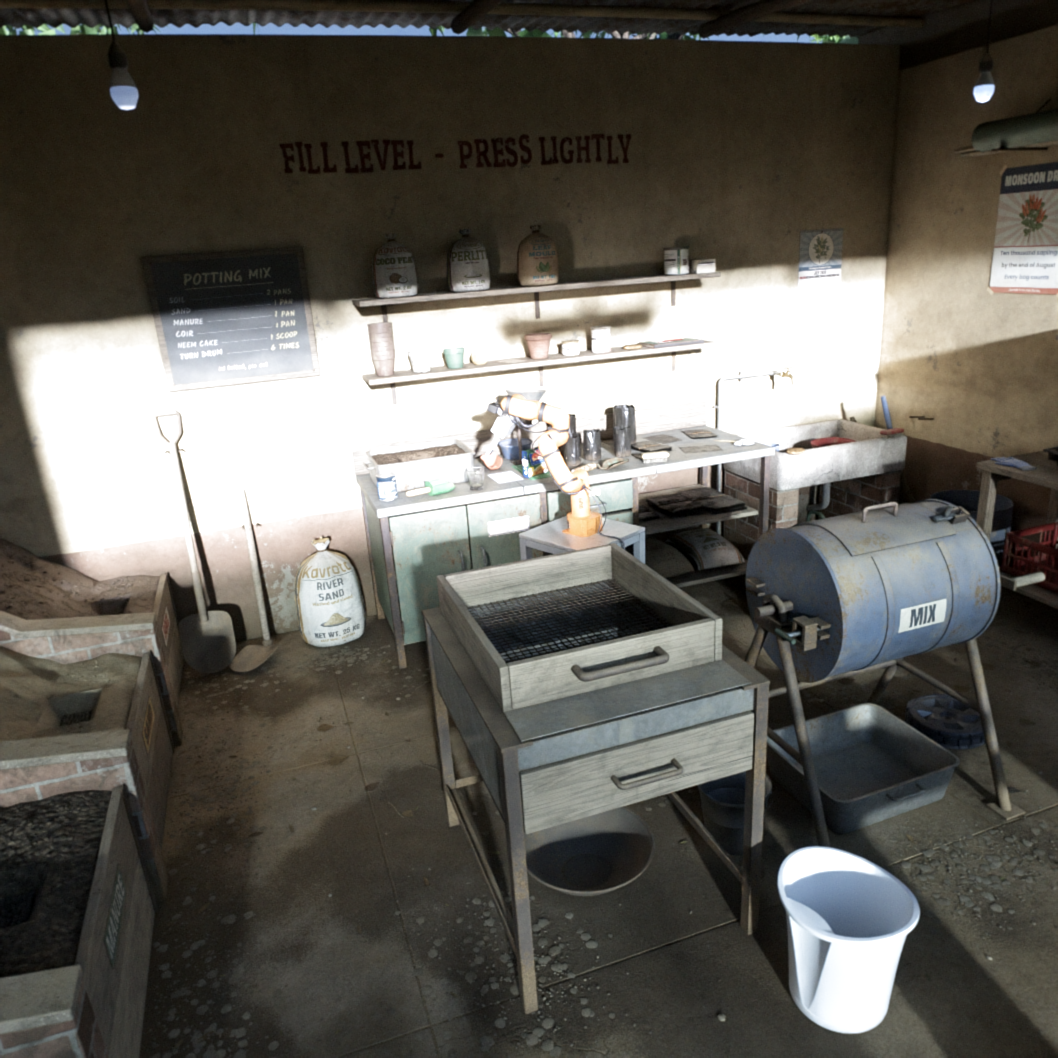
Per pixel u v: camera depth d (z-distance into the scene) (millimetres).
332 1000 2126
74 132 3372
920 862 2453
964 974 2070
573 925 2316
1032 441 4138
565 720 1872
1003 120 3682
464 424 4305
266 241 3736
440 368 4070
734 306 4623
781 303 4717
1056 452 3708
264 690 3734
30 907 1943
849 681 3472
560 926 2316
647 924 2302
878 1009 1916
